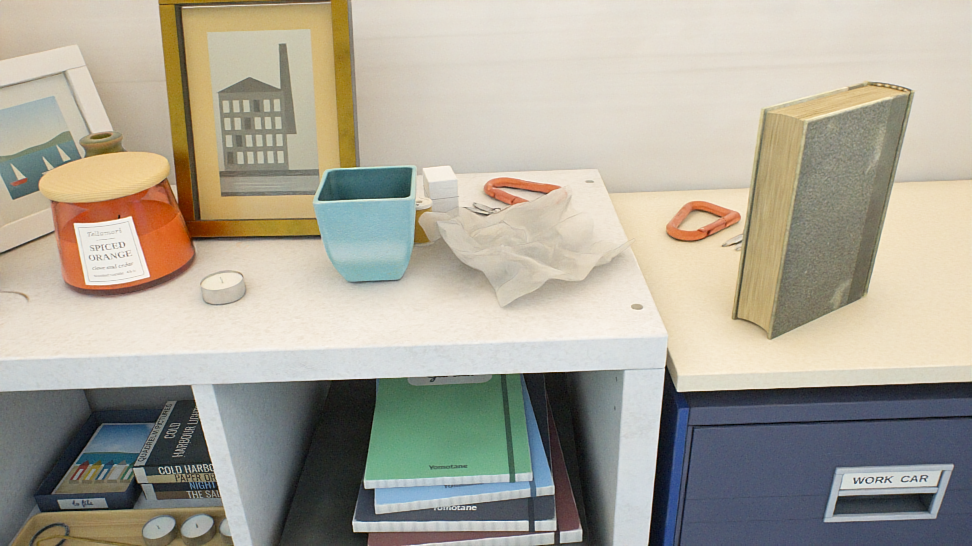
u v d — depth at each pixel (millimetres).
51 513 925
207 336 625
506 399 861
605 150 958
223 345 612
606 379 717
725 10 879
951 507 702
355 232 655
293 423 878
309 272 721
